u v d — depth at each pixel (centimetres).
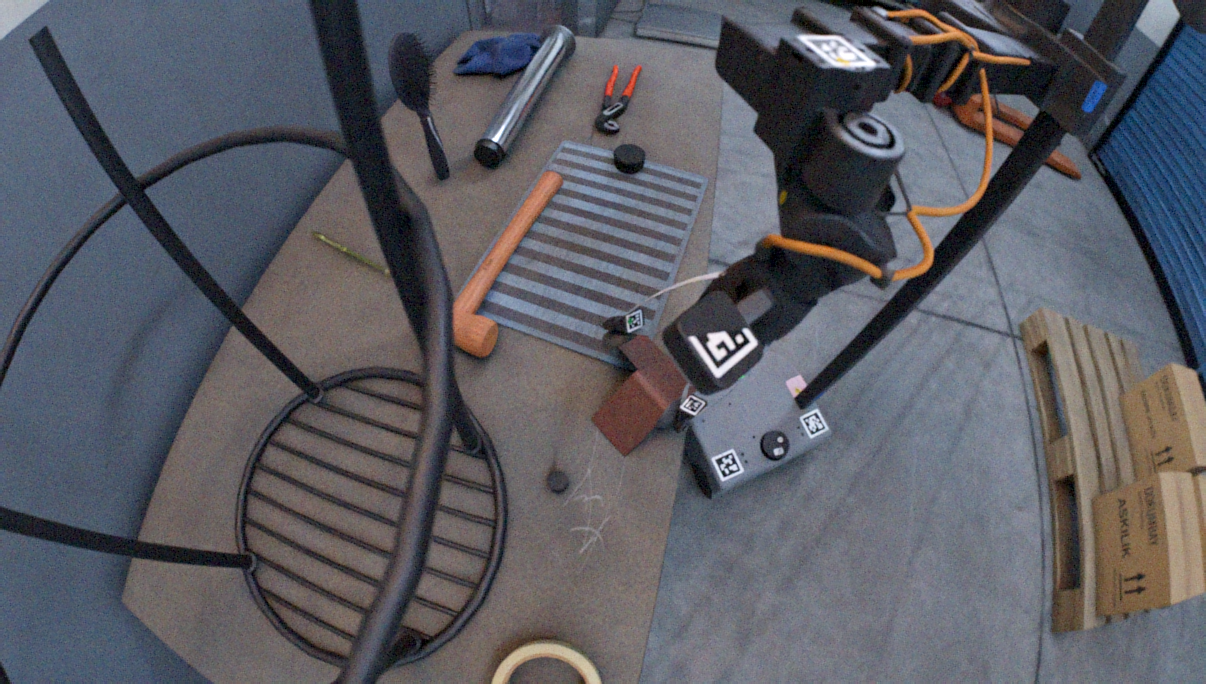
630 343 49.5
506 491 43.2
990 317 141.9
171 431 44.1
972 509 105.7
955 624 88.8
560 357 51.0
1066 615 78.1
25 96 16.4
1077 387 110.4
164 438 42.8
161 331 41.4
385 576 11.8
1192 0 9.2
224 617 33.3
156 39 29.7
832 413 122.8
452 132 72.5
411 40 46.0
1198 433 67.3
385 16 69.1
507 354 51.0
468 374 49.6
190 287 45.3
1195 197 123.1
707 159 69.5
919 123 209.4
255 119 49.4
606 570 39.5
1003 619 87.0
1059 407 121.7
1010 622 86.0
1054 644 78.7
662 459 45.2
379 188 16.6
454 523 41.3
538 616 37.1
